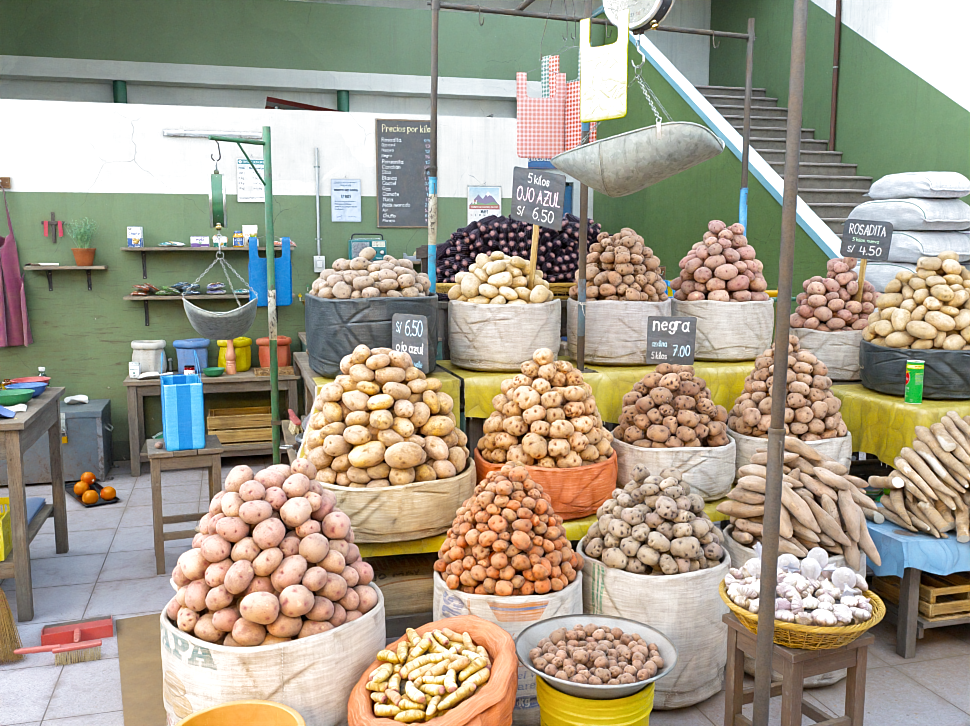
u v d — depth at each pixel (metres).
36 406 3.753
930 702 2.889
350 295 3.506
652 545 2.771
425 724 2.066
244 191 6.164
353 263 3.628
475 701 2.090
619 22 2.876
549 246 4.389
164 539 4.027
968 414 3.686
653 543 2.767
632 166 2.855
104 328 6.046
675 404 3.415
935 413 3.643
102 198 5.943
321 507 2.431
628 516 2.821
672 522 2.875
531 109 3.616
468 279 3.795
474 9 3.972
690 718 2.794
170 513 4.956
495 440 3.230
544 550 2.716
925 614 3.210
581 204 3.590
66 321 5.977
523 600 2.624
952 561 3.099
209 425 5.916
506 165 6.645
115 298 6.041
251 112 6.124
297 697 2.232
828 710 2.841
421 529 2.956
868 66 12.245
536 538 2.705
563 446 3.130
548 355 3.264
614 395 3.793
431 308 3.614
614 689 2.134
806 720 2.781
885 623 3.495
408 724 2.091
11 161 5.773
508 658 2.193
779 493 2.185
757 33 14.744
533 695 2.676
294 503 2.344
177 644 2.261
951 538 3.119
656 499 2.878
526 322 3.716
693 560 2.815
